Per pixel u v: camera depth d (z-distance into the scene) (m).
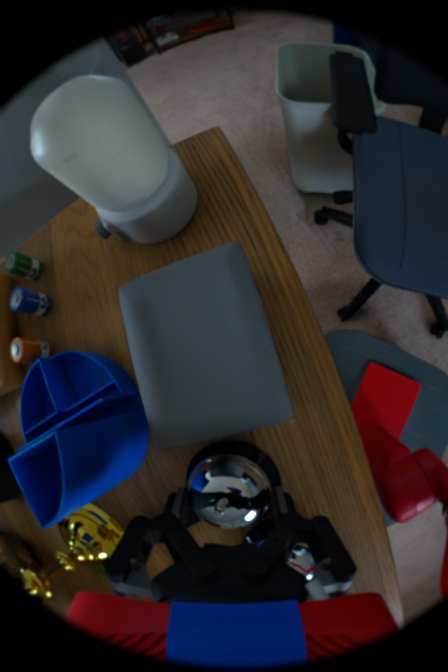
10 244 0.616
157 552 0.245
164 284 0.190
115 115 0.123
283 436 0.236
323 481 0.226
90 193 0.171
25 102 0.256
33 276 0.288
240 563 0.127
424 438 0.602
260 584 0.110
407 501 0.300
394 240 0.496
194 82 1.180
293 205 1.019
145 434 0.248
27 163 0.393
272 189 1.039
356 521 0.216
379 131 0.506
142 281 0.193
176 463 0.250
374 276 0.546
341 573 0.111
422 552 0.803
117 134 0.134
